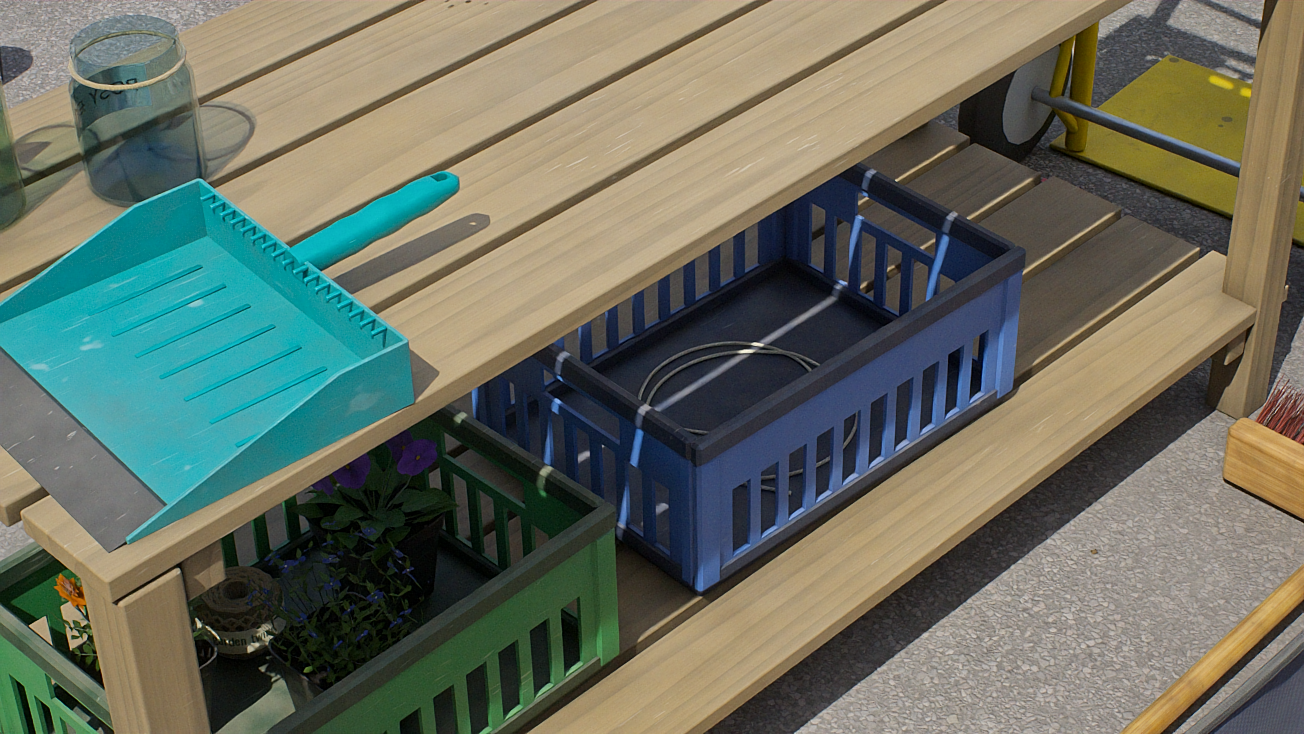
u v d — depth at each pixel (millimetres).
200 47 1877
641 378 2269
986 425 2222
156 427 1497
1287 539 2300
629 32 1882
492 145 1772
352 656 1834
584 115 1786
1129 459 2399
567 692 1951
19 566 1850
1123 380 2271
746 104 1801
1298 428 2432
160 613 1432
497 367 1562
